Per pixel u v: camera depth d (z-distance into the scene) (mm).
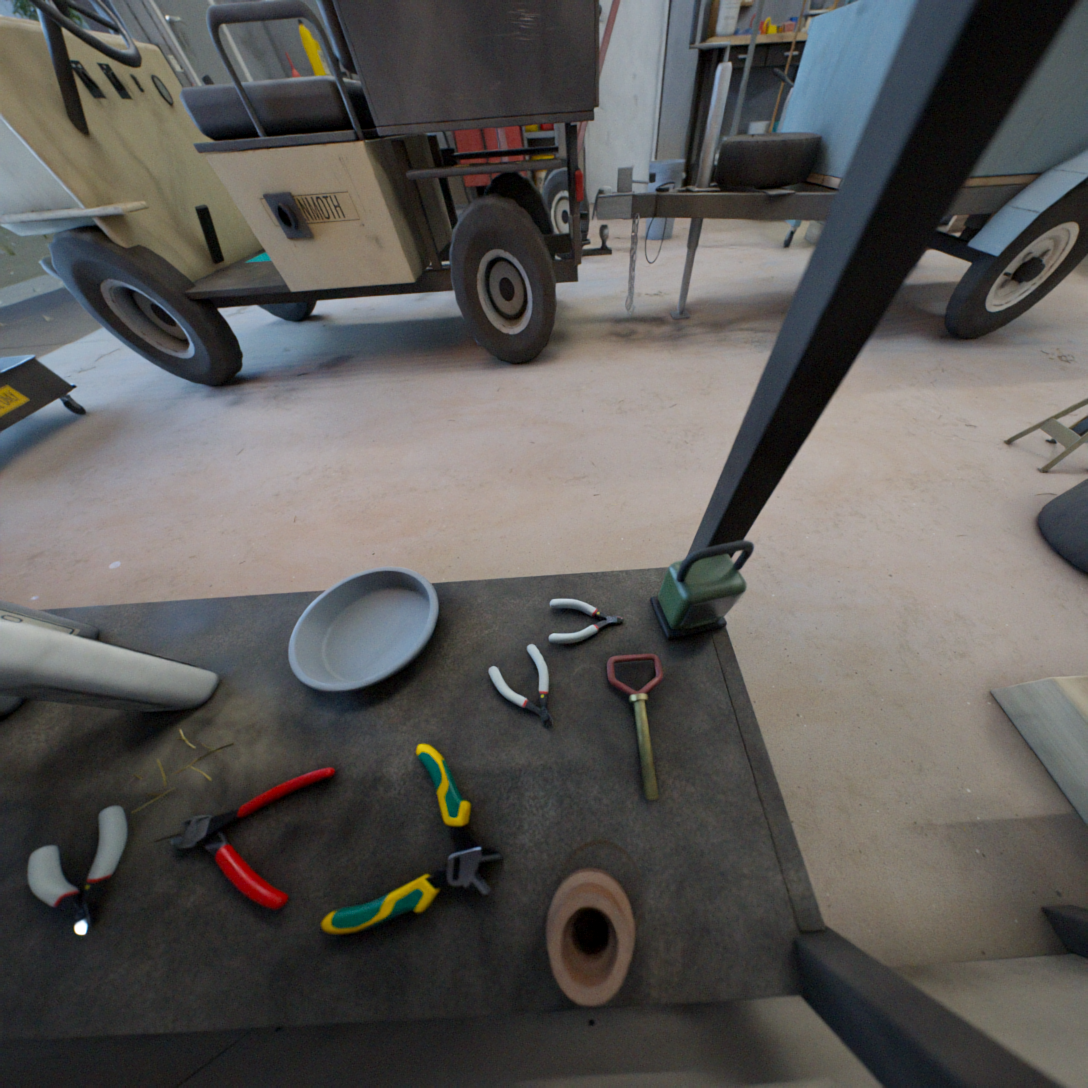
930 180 146
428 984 257
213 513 904
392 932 274
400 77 801
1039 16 114
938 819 462
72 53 929
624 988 251
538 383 1260
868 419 1032
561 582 471
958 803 471
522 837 307
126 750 365
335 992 256
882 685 569
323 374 1389
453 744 355
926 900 416
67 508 945
